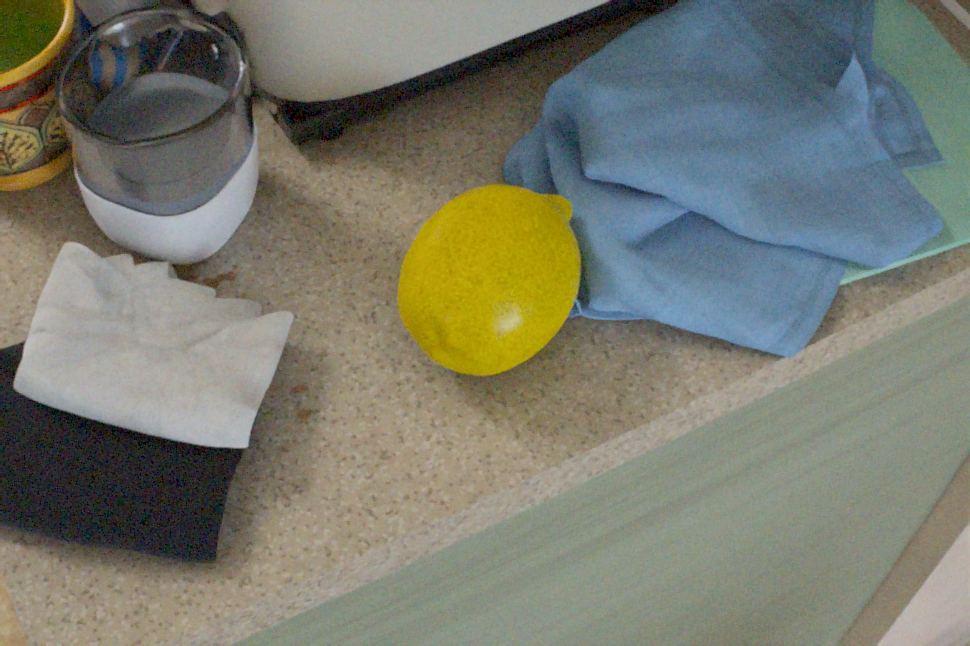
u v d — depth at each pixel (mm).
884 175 673
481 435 597
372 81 670
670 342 628
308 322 629
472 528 596
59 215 663
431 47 671
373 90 675
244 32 653
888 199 663
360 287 642
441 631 678
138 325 594
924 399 785
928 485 948
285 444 591
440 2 650
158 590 549
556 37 729
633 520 690
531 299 569
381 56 659
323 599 578
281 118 680
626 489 652
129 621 541
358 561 565
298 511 572
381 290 641
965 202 679
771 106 694
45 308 583
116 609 543
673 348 626
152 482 557
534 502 608
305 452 589
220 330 607
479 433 597
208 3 684
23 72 602
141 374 571
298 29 631
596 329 631
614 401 608
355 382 611
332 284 642
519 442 595
